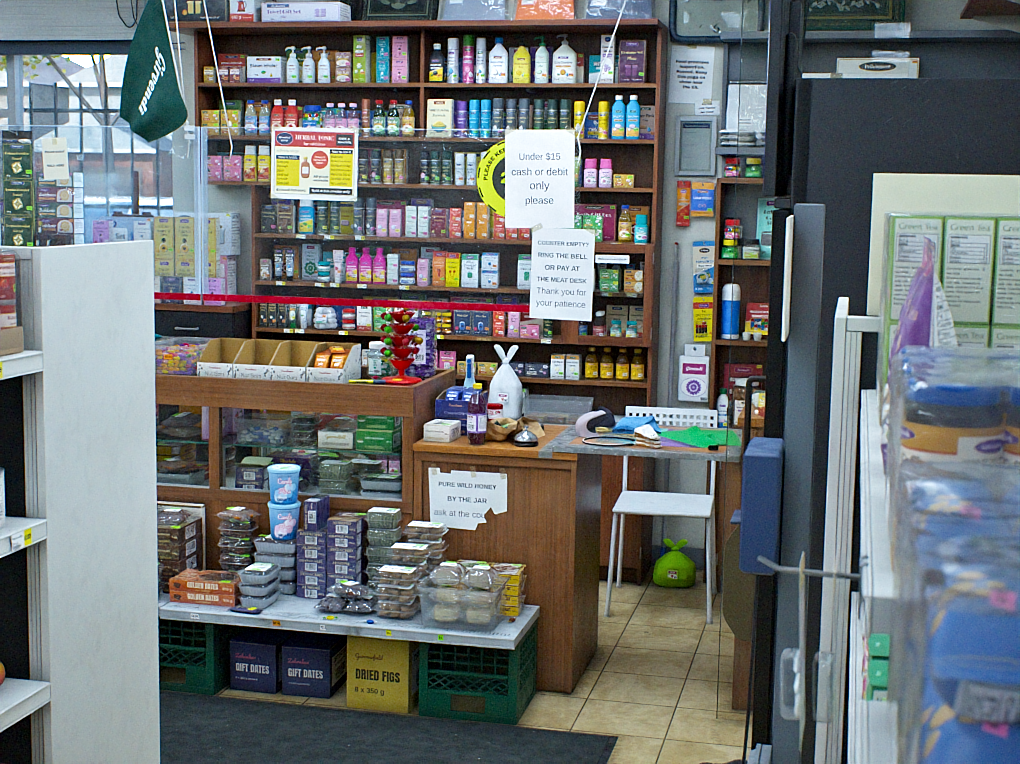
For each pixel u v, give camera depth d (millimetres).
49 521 2667
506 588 4973
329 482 5355
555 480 5089
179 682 5215
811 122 3858
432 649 5189
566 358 6716
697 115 6639
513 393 6627
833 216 3874
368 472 5447
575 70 6587
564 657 5158
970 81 3758
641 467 6504
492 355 6982
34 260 2602
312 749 4607
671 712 5003
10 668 2728
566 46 6581
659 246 6678
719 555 6463
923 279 1559
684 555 6590
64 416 2702
